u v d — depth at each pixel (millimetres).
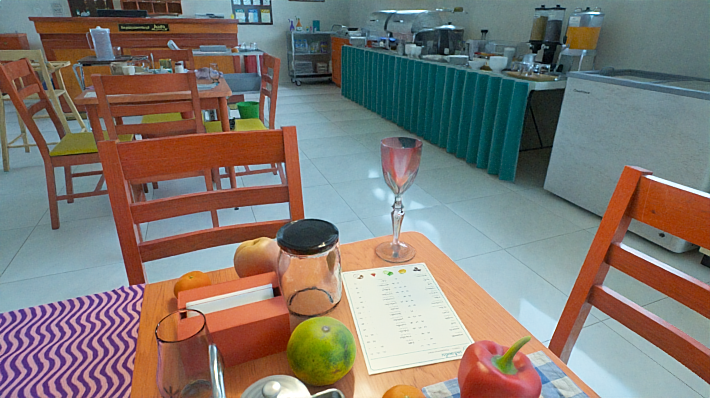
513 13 3649
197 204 915
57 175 3021
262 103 2836
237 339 470
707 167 1868
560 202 2702
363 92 5234
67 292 1764
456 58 3488
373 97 4960
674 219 655
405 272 662
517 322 559
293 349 446
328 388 456
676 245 2046
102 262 1979
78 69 4378
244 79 3620
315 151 3640
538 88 2645
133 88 1729
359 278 645
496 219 2461
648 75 2522
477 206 2626
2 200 2610
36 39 5750
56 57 4265
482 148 3139
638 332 707
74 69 3053
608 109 2277
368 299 597
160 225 2332
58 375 466
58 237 2192
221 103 2236
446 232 2303
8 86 1944
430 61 3758
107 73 4494
